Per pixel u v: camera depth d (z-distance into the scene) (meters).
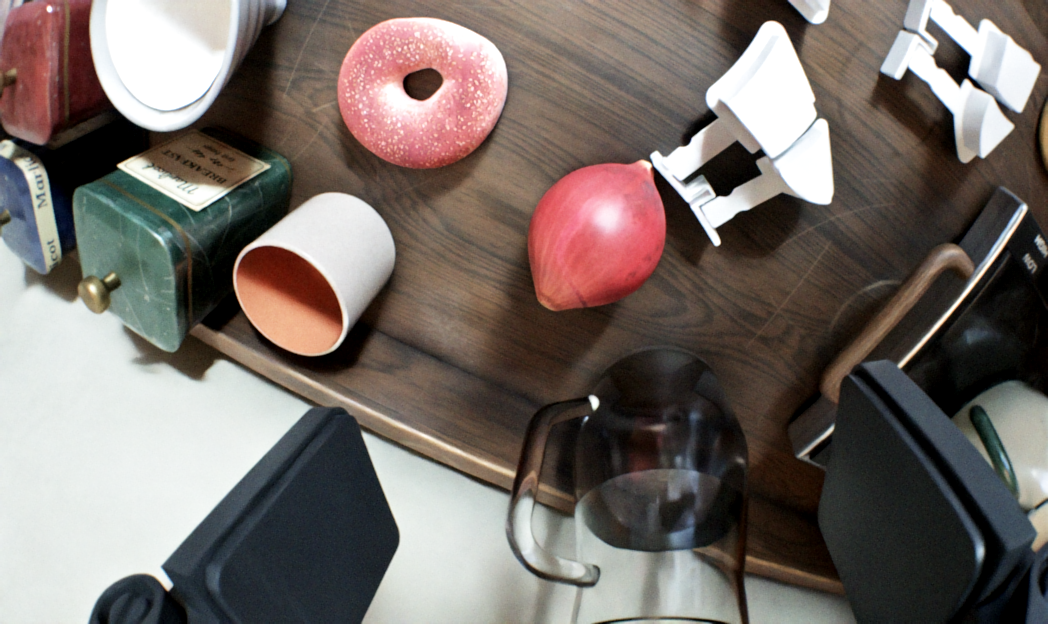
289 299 0.309
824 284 0.274
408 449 0.349
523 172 0.275
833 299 0.278
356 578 0.067
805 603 0.369
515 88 0.248
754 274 0.282
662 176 0.260
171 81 0.199
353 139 0.281
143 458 0.249
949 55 0.174
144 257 0.201
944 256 0.206
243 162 0.268
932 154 0.210
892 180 0.226
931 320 0.232
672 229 0.277
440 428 0.324
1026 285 0.189
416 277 0.333
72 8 0.146
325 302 0.327
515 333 0.344
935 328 0.229
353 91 0.236
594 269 0.221
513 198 0.286
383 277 0.302
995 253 0.192
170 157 0.240
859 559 0.050
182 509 0.241
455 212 0.298
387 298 0.348
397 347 0.362
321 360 0.323
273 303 0.296
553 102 0.248
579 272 0.223
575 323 0.329
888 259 0.254
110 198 0.195
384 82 0.237
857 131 0.218
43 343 0.256
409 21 0.219
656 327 0.319
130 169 0.217
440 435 0.320
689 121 0.239
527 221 0.293
